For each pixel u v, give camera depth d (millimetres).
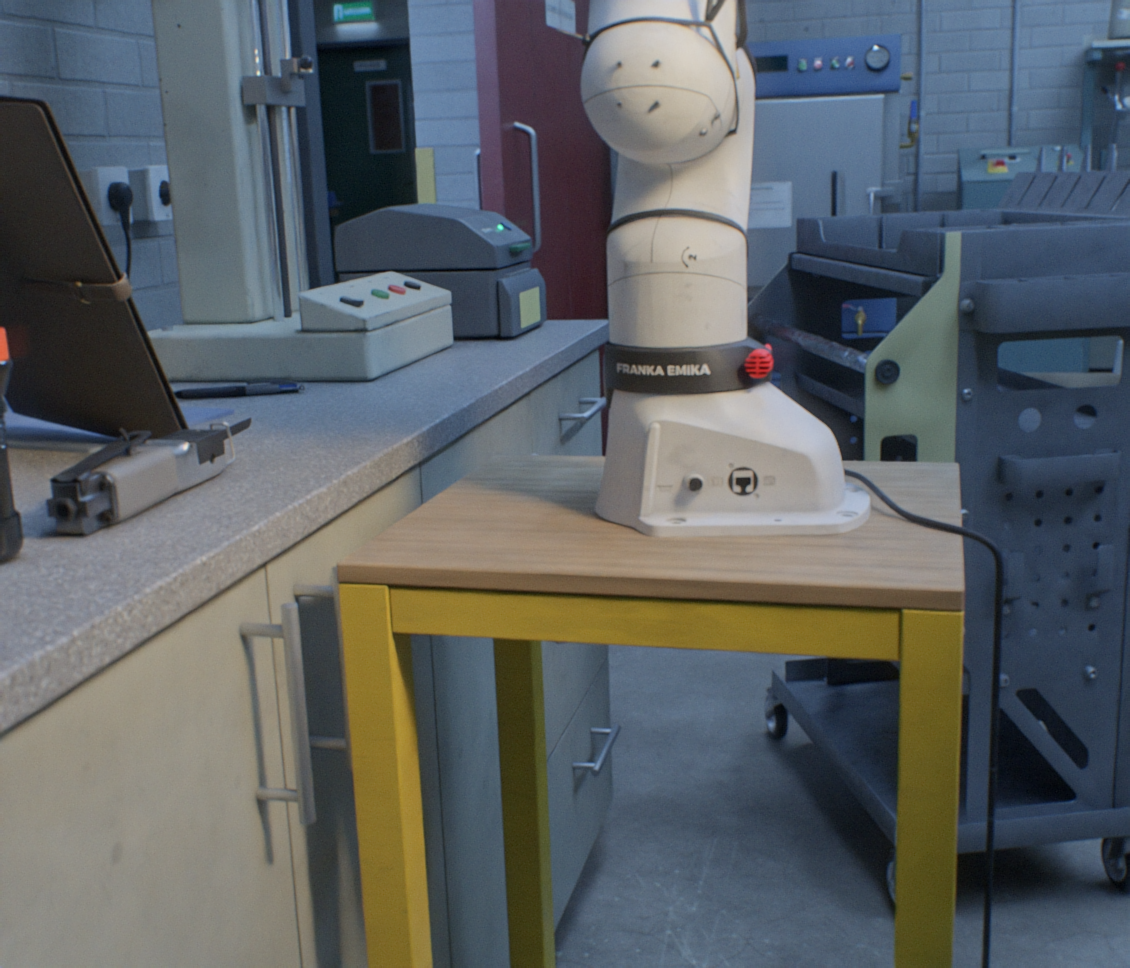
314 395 1528
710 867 2273
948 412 1919
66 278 1160
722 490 1067
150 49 2110
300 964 1099
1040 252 1888
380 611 1020
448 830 1465
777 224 4712
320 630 1126
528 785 1417
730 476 1065
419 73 3818
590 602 976
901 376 1897
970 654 2011
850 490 1146
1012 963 1972
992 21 5182
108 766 823
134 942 855
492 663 1617
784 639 944
